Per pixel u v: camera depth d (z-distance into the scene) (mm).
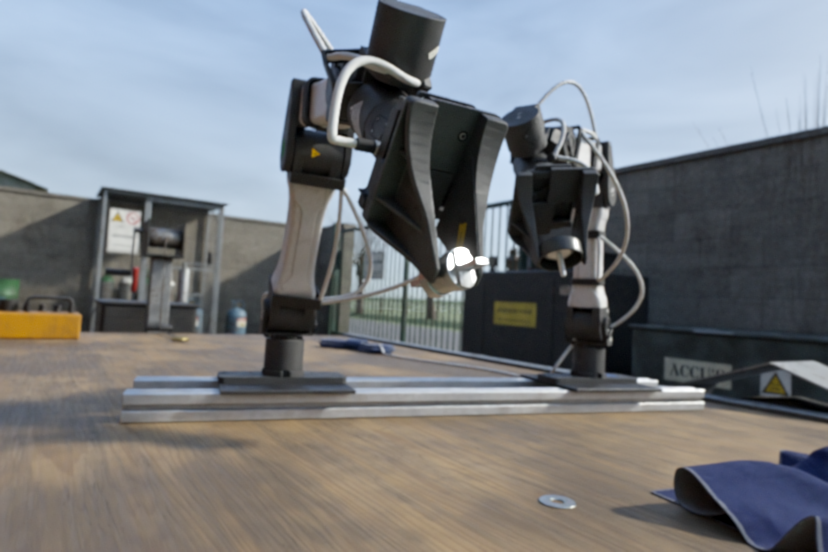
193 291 8782
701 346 2898
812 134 3563
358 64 419
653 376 3112
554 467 659
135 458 605
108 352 1553
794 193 3643
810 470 603
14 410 798
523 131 786
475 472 622
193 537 420
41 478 528
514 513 504
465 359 1908
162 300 2380
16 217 7541
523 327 4009
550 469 649
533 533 462
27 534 410
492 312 4298
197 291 8815
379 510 494
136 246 7508
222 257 9035
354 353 1907
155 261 2367
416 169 379
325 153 759
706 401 1245
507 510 511
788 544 434
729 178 4002
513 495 553
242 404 817
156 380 885
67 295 7851
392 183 406
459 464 650
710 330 2856
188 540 414
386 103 453
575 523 489
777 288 3685
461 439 771
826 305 3447
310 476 577
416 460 656
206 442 685
